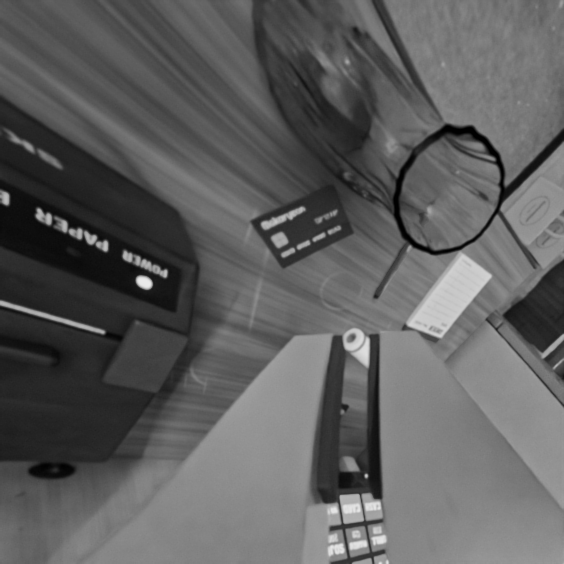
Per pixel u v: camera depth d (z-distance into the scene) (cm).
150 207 19.7
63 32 17.1
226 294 28.8
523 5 85.6
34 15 16.7
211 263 26.1
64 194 15.3
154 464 37.2
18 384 16.7
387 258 36.8
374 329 44.8
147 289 16.9
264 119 21.5
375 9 21.0
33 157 15.6
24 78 17.5
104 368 17.6
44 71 17.6
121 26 17.6
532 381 54.0
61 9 16.8
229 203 23.7
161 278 17.5
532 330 159.1
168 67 18.7
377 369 5.3
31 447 19.9
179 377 32.0
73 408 18.7
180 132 20.2
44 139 17.1
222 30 18.7
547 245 121.3
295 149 23.4
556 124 115.4
